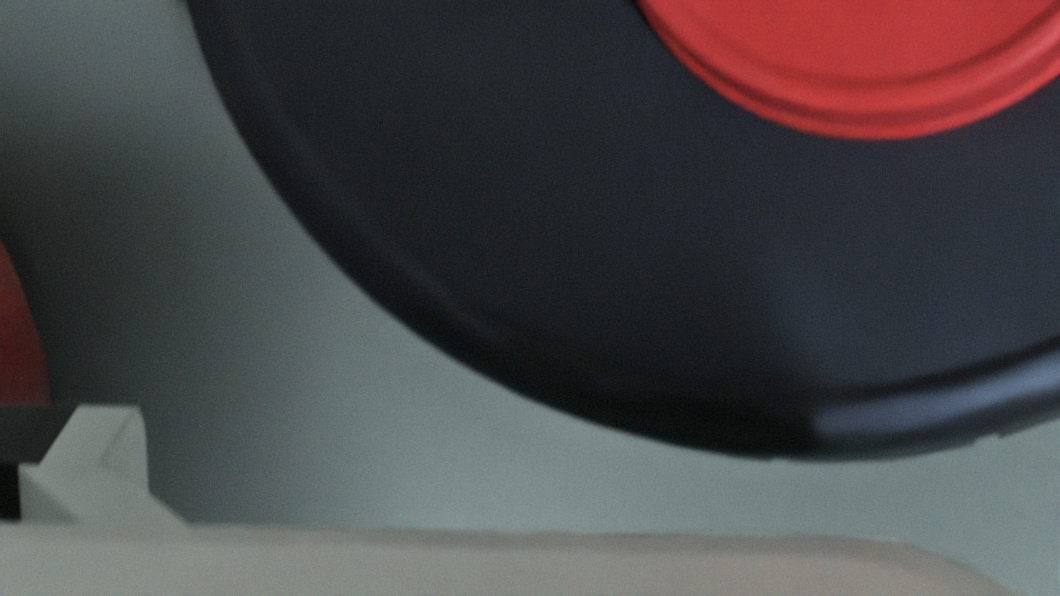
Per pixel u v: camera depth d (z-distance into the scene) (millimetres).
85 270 327
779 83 167
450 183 182
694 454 303
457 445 311
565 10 182
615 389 176
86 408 186
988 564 293
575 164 180
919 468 296
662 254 177
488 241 181
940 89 165
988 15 165
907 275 173
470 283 181
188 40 328
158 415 322
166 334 323
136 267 326
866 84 166
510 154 181
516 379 179
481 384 311
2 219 331
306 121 186
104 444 178
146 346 324
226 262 322
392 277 182
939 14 166
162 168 326
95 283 327
